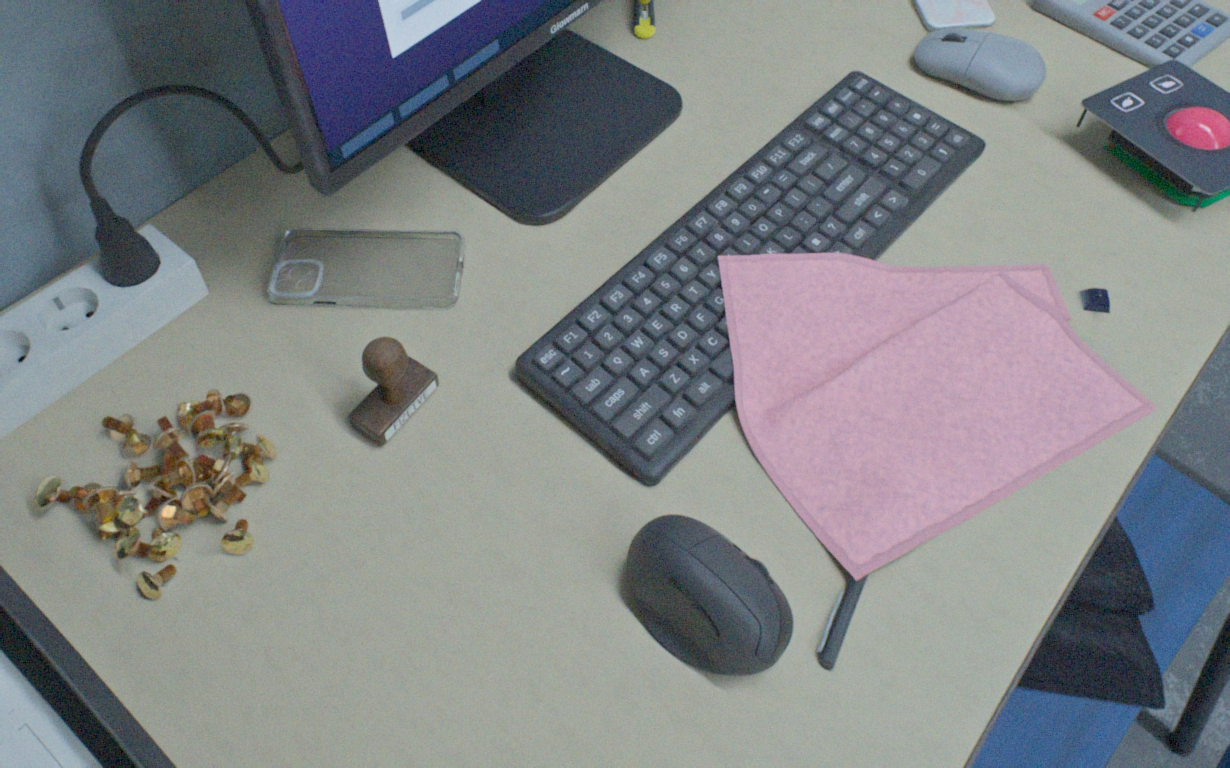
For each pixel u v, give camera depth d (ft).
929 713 2.038
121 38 2.563
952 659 2.101
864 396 2.469
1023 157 2.996
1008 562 2.226
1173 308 2.648
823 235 2.743
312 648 2.127
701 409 2.416
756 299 2.586
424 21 2.344
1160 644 3.106
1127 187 2.915
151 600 2.200
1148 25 3.276
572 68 3.223
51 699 2.078
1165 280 2.705
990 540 2.257
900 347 2.533
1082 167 2.967
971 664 2.095
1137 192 2.902
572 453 2.396
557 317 2.649
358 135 2.346
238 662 2.114
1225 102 2.922
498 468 2.374
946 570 2.215
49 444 2.441
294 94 2.163
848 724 2.024
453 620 2.155
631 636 2.129
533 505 2.315
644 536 2.118
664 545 2.068
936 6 3.413
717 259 2.668
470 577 2.212
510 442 2.417
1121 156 2.975
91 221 2.763
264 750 2.012
